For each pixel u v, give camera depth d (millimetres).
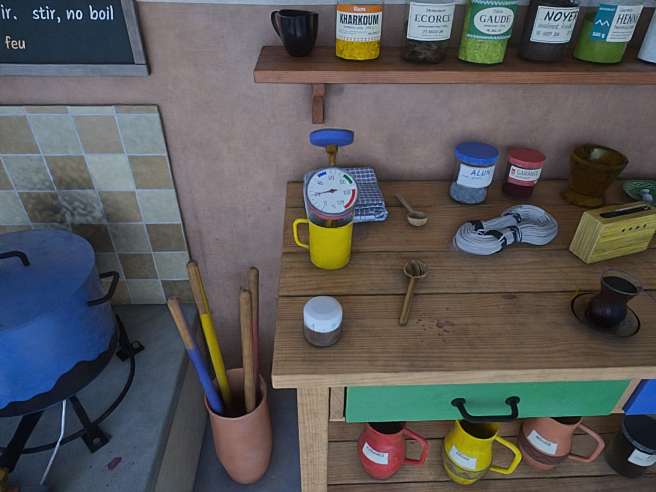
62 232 1038
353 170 1064
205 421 1507
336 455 1237
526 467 1218
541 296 824
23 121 1044
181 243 1263
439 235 980
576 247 917
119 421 1069
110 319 1032
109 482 954
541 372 691
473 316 780
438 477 1192
